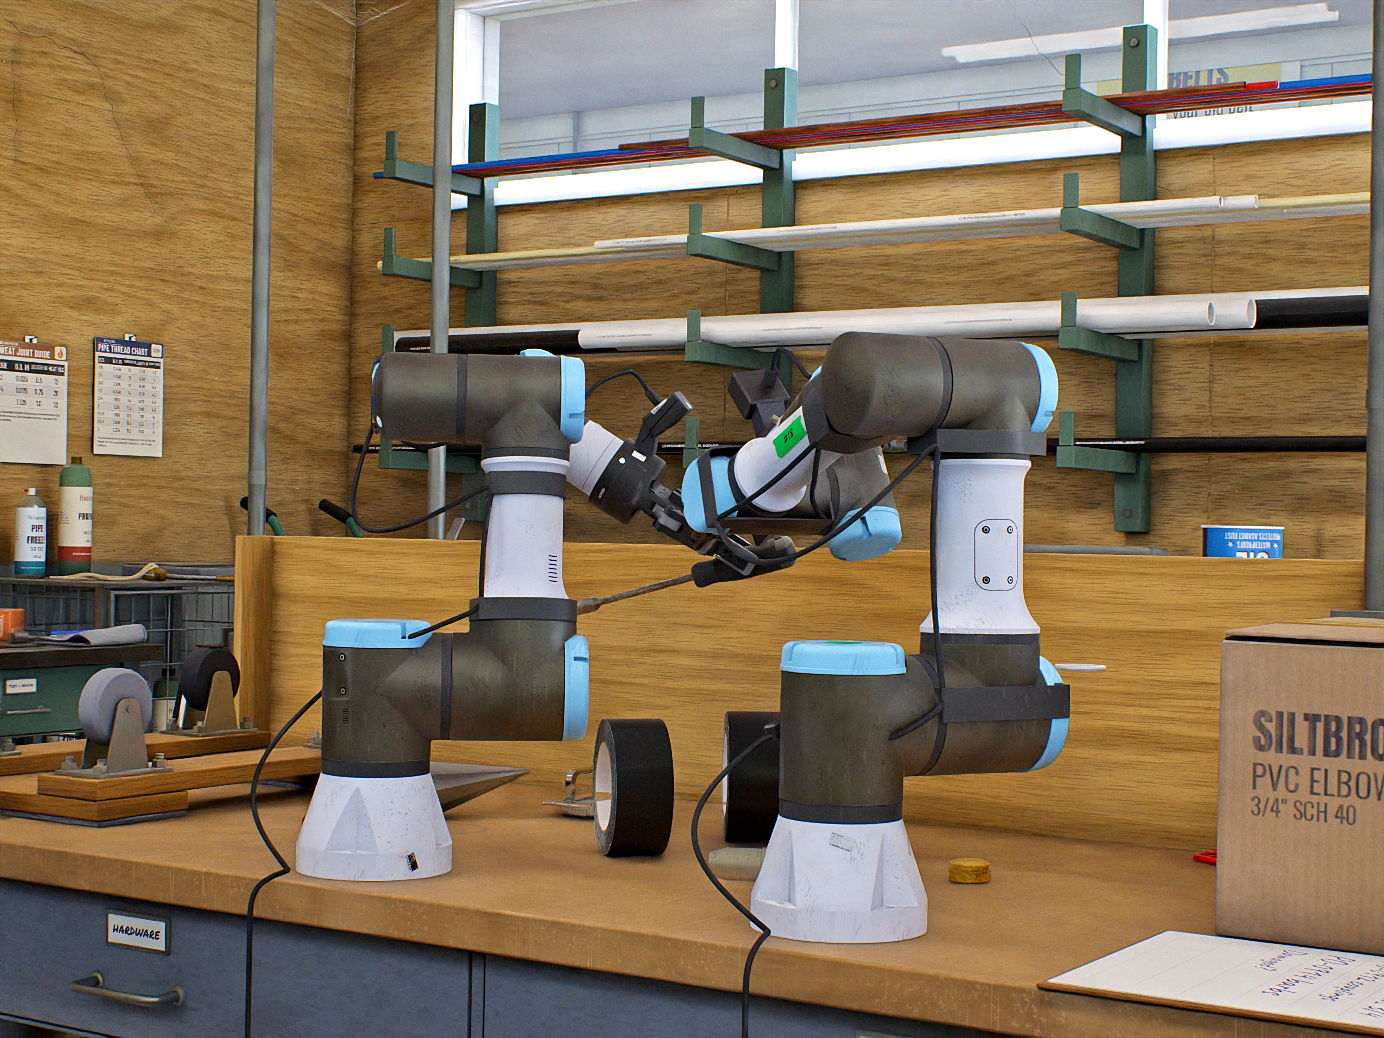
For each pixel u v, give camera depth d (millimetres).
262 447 2622
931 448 1565
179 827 1999
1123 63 4616
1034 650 1586
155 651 4429
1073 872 1827
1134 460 4574
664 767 1838
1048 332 4467
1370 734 1475
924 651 1598
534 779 2382
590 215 5451
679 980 1509
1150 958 1438
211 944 1814
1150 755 1993
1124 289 4607
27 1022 1941
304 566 2574
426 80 5753
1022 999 1367
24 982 1941
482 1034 1657
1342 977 1387
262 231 2621
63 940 1914
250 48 5554
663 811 1835
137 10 5230
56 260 5030
